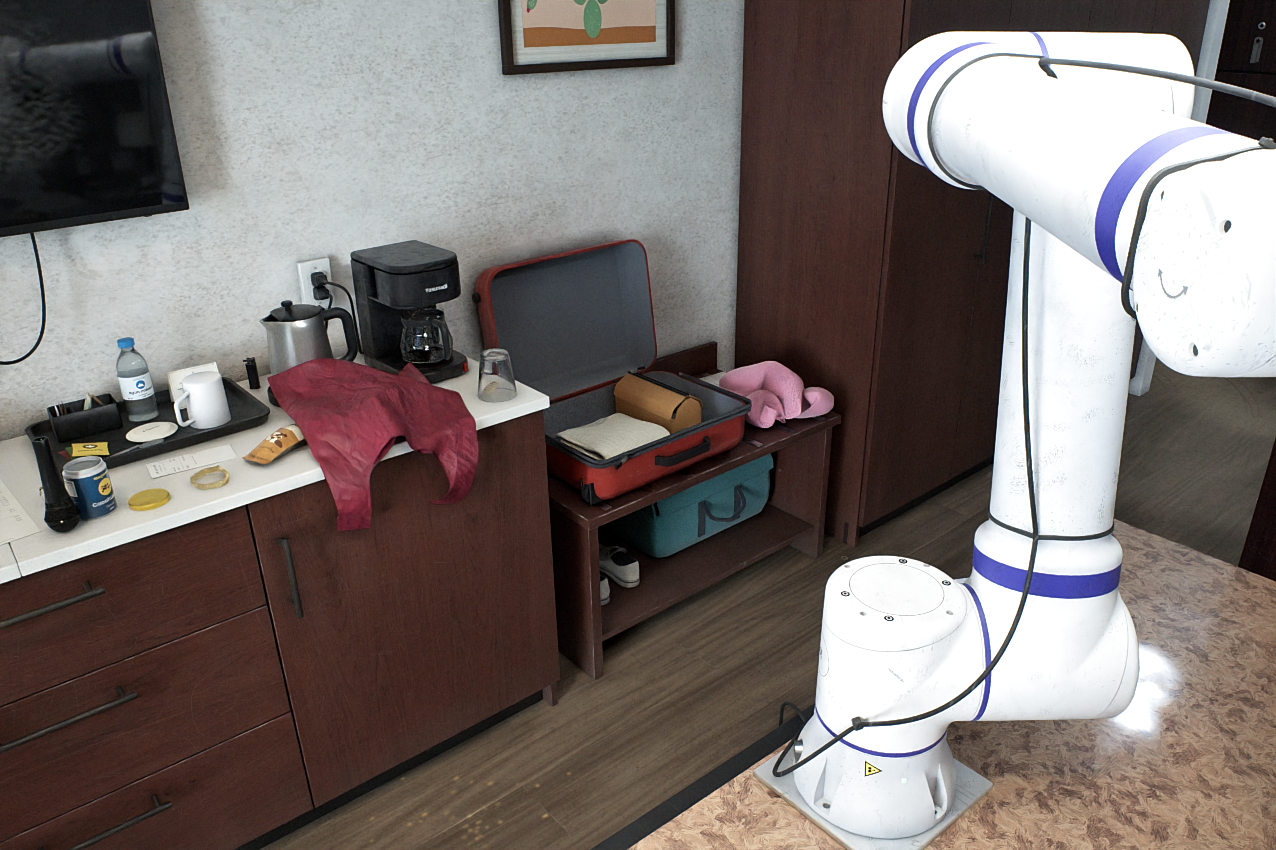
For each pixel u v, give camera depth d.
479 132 2.312
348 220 2.162
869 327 2.722
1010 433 1.000
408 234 2.272
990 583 1.032
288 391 1.877
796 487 2.927
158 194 1.812
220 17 1.852
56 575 1.450
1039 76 0.715
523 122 2.384
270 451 1.697
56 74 1.638
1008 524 1.016
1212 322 0.400
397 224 2.245
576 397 2.570
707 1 2.650
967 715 1.035
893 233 2.588
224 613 1.660
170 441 1.736
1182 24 3.394
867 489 2.914
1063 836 1.084
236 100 1.921
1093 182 0.532
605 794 2.076
